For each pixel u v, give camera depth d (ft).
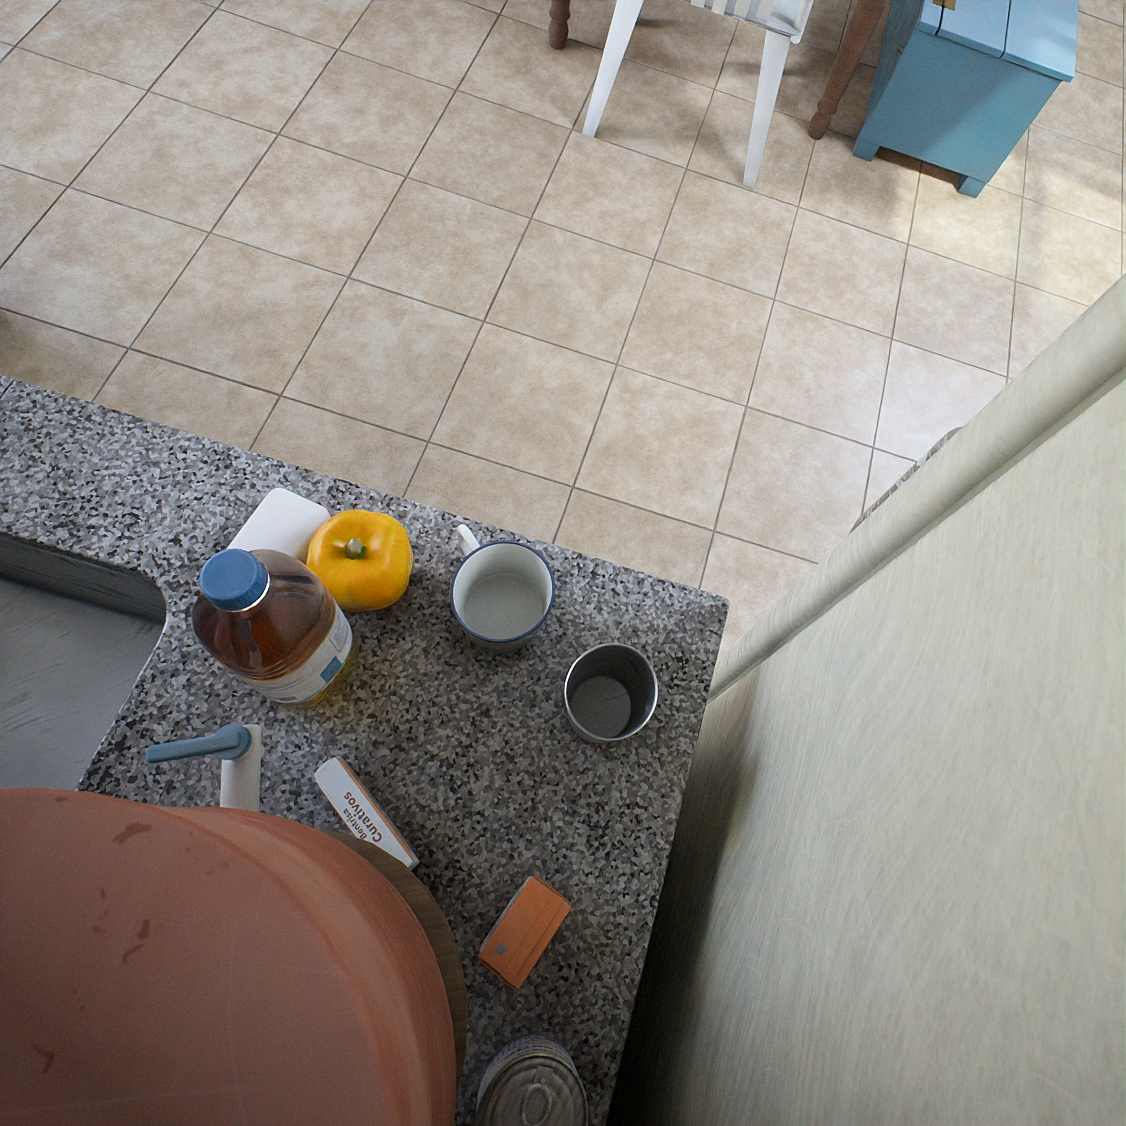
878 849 1.534
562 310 6.588
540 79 7.597
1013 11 6.972
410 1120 0.946
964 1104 1.059
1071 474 1.291
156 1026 0.772
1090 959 0.925
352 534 2.455
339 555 2.424
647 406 6.372
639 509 6.001
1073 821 1.027
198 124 6.658
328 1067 0.801
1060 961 0.971
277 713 2.458
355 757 2.449
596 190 7.174
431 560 2.738
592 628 2.747
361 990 0.946
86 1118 0.724
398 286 6.389
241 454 2.763
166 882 0.836
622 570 2.851
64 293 5.838
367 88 7.154
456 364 6.204
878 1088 1.271
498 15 7.841
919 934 1.297
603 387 6.366
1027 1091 0.956
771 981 1.849
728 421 6.457
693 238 7.161
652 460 6.186
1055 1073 0.922
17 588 2.985
